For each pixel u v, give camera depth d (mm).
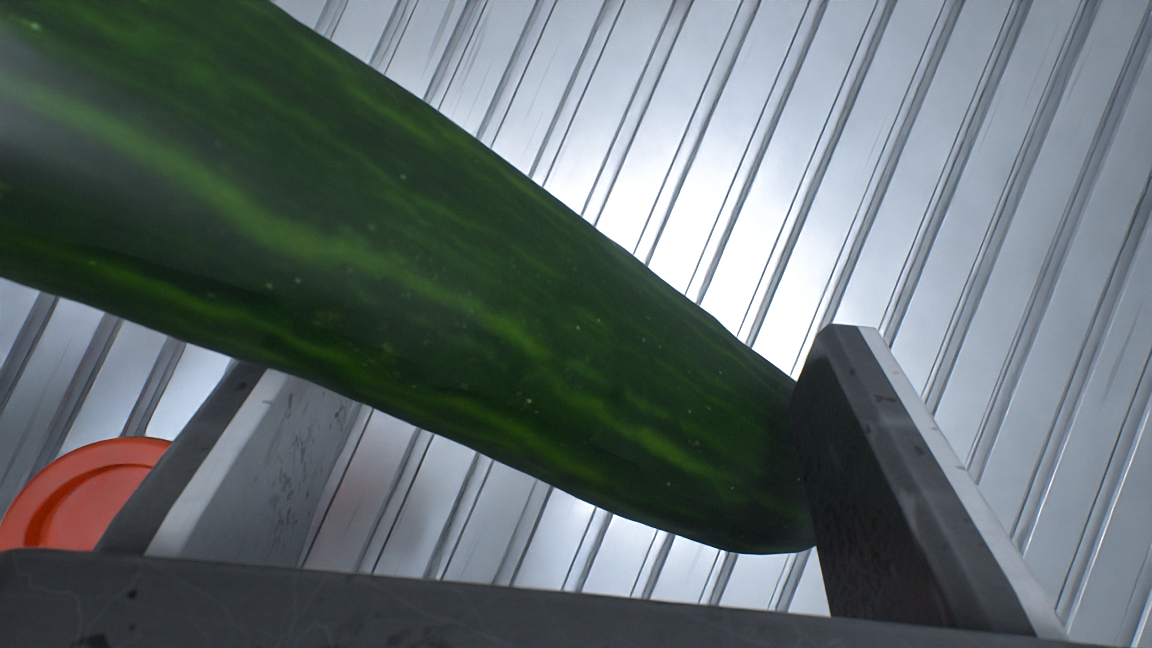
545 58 394
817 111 396
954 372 388
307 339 70
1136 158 399
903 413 93
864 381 98
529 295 82
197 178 59
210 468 74
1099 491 398
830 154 396
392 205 71
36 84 52
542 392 85
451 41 394
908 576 78
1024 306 392
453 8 394
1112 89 401
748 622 53
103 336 384
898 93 398
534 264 84
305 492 99
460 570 375
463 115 391
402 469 386
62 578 51
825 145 407
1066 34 402
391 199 71
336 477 388
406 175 73
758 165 394
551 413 87
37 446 373
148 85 57
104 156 55
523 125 391
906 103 410
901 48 400
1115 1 404
